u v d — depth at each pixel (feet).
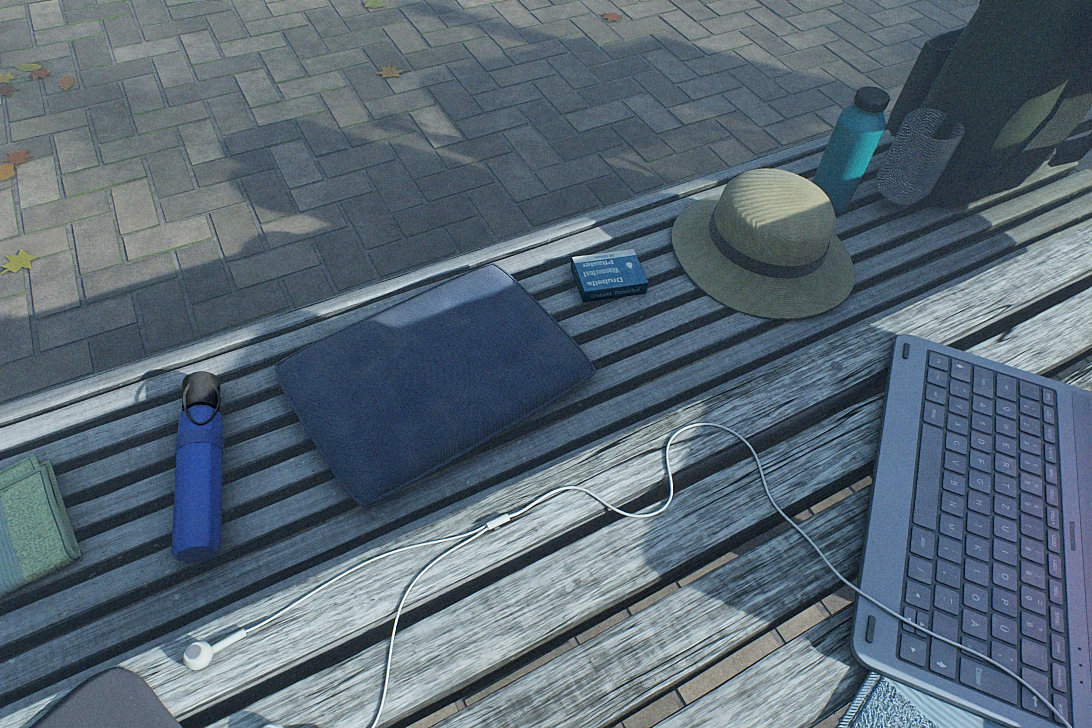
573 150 6.730
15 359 4.959
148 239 5.742
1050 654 1.489
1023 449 1.809
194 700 1.398
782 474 1.768
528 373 3.049
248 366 3.185
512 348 3.140
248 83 7.190
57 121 6.671
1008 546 1.636
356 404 2.910
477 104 7.155
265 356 3.206
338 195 6.182
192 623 2.472
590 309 3.569
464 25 8.103
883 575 1.574
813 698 1.447
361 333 3.149
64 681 2.339
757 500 1.721
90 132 6.603
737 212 3.425
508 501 1.692
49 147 6.428
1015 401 1.907
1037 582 1.584
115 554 2.616
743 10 8.626
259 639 1.474
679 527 1.669
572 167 6.565
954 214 4.053
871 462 1.812
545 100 7.251
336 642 1.489
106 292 5.369
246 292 5.428
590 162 6.623
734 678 1.469
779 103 7.378
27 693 2.373
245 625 1.490
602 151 6.754
